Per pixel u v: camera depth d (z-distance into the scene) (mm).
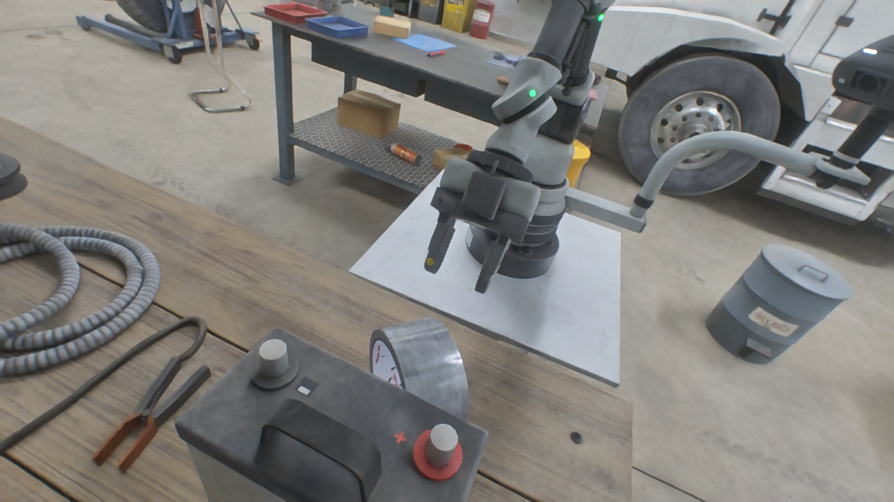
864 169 2873
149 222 588
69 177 629
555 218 693
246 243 595
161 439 372
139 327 455
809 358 2078
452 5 6892
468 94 1710
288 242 1958
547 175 657
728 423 1649
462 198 366
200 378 412
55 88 2664
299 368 285
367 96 2420
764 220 3358
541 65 381
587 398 504
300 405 232
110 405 386
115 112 2581
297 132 2221
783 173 2901
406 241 758
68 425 366
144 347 434
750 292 1870
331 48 1834
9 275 473
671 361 1858
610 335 672
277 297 528
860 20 2508
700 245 2790
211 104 2946
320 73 3954
